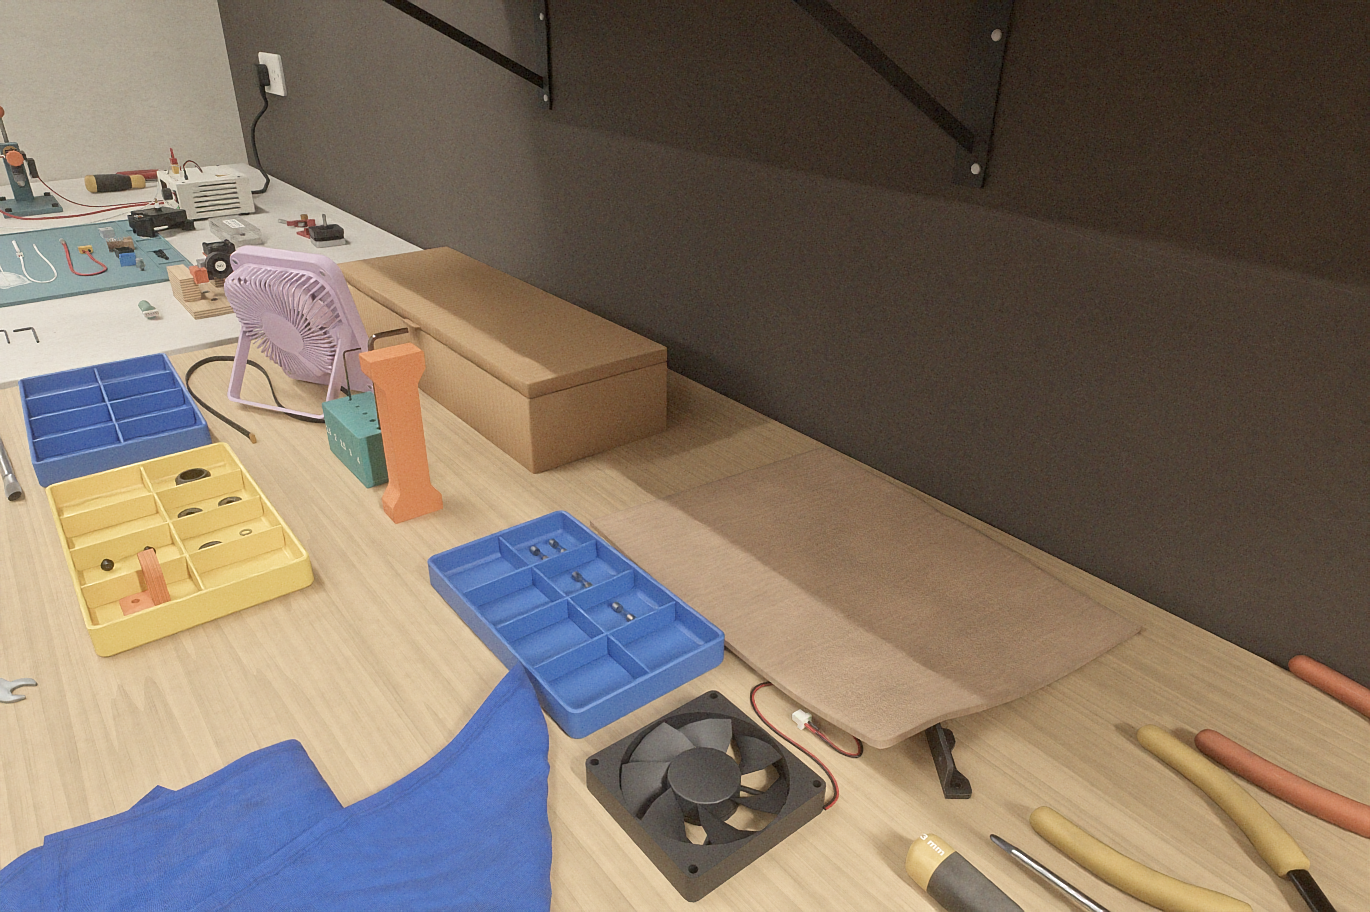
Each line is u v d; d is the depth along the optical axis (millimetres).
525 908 342
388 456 606
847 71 627
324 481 667
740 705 461
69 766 416
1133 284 510
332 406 687
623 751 411
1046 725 450
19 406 780
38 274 1141
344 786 409
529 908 342
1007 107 540
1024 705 463
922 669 472
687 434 748
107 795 401
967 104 557
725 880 367
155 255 1229
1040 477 594
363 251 1271
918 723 416
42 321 985
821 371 730
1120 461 546
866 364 689
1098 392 545
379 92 1282
